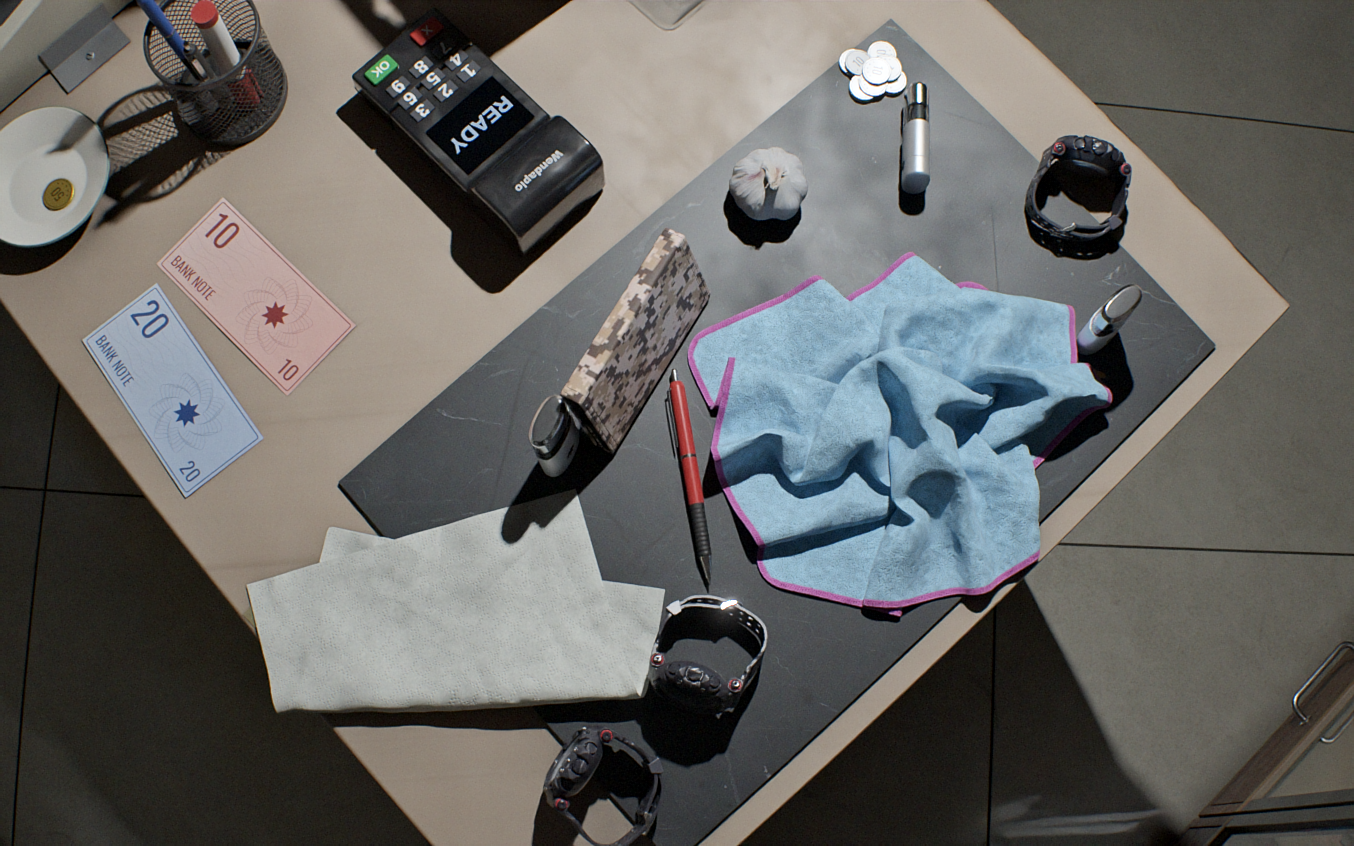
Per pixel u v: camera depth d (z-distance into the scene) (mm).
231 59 1033
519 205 1036
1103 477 1052
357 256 1086
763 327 1069
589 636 1013
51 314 1076
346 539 1038
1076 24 2125
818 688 1015
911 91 1078
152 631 1924
